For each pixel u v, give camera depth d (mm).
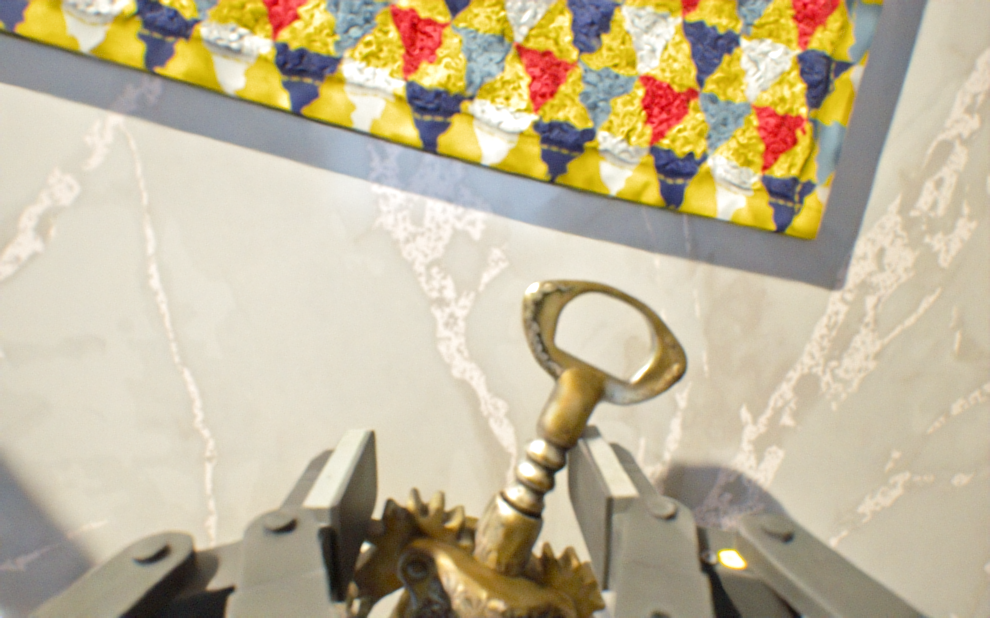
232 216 126
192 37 117
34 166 121
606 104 128
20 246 122
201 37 117
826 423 150
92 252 124
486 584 110
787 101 133
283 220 128
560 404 119
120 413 129
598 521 101
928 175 144
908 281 147
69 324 126
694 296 141
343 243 130
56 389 127
